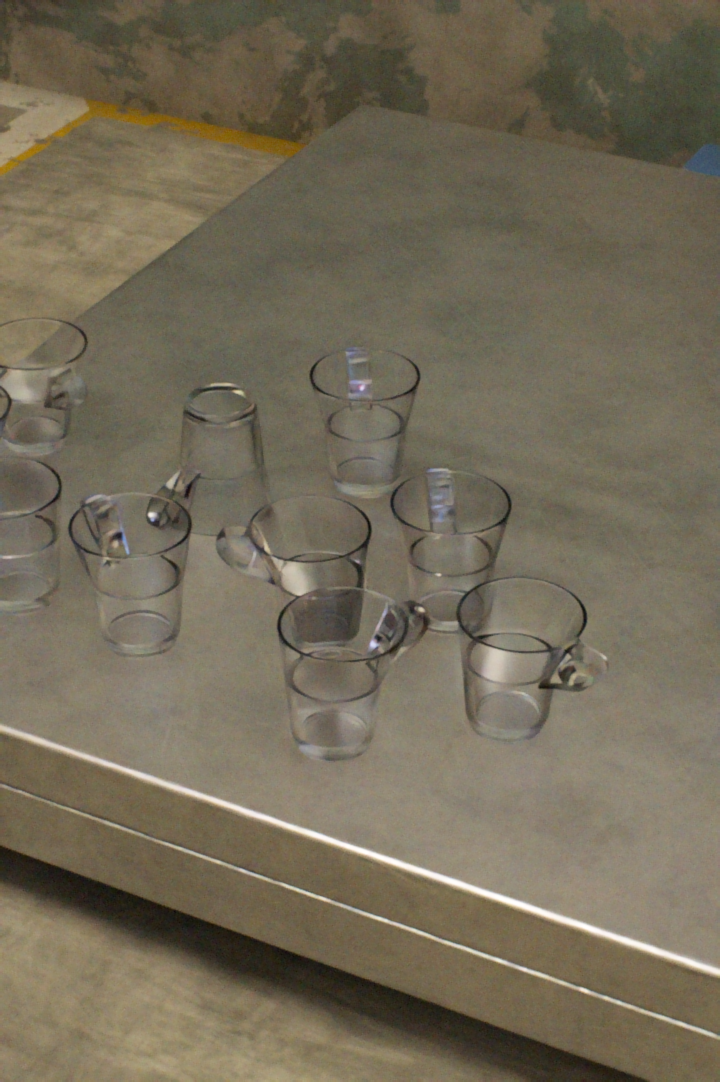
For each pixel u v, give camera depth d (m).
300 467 1.341
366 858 1.057
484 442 1.366
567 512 1.302
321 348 1.463
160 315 1.500
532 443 1.366
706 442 1.368
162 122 2.081
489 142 1.740
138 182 1.971
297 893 1.089
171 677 1.168
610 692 1.160
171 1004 1.145
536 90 1.908
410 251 1.582
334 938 1.092
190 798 1.092
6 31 2.132
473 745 1.123
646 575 1.249
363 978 1.162
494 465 1.344
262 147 2.035
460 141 1.741
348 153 1.721
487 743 1.125
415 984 1.082
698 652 1.189
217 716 1.141
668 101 1.857
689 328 1.490
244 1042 1.124
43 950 1.177
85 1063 1.111
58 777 1.128
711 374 1.438
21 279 1.815
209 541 1.274
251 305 1.512
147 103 2.098
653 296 1.527
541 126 1.922
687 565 1.257
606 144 1.902
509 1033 1.130
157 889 1.135
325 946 1.098
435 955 1.066
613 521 1.294
